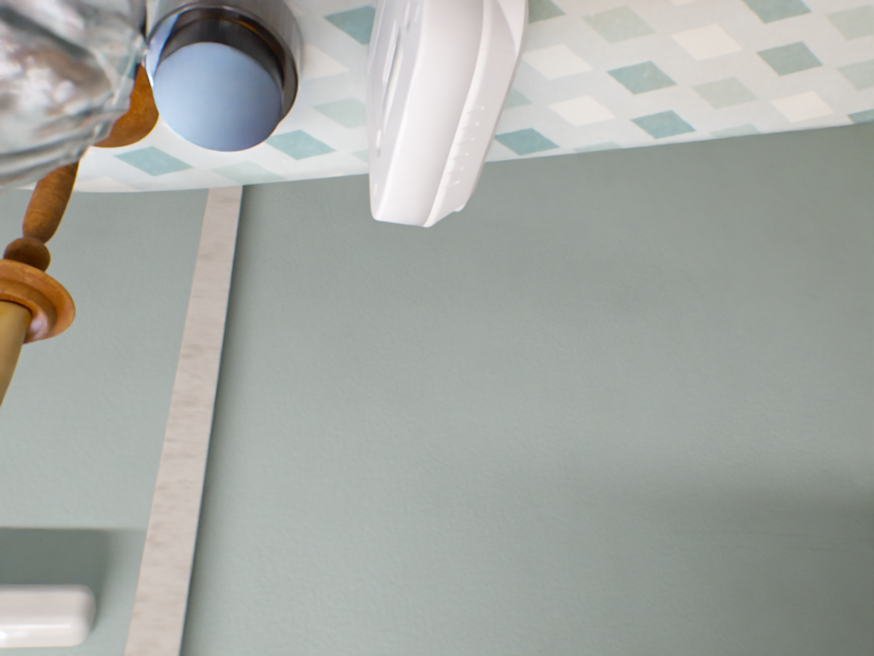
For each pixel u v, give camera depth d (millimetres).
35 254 279
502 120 391
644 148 850
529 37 359
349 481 478
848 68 390
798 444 598
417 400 534
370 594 433
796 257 777
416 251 639
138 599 386
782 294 728
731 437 585
